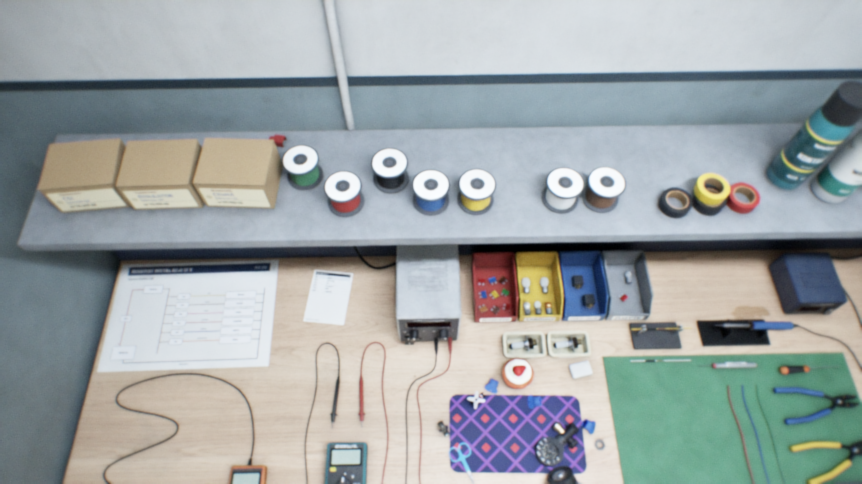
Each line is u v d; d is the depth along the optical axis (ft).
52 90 3.526
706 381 4.659
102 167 3.356
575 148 3.723
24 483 3.995
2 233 3.825
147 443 4.451
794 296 4.767
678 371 4.699
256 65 3.382
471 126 3.880
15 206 3.951
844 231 3.432
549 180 3.404
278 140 3.709
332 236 3.419
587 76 3.501
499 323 4.909
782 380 4.662
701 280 5.095
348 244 3.463
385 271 5.144
